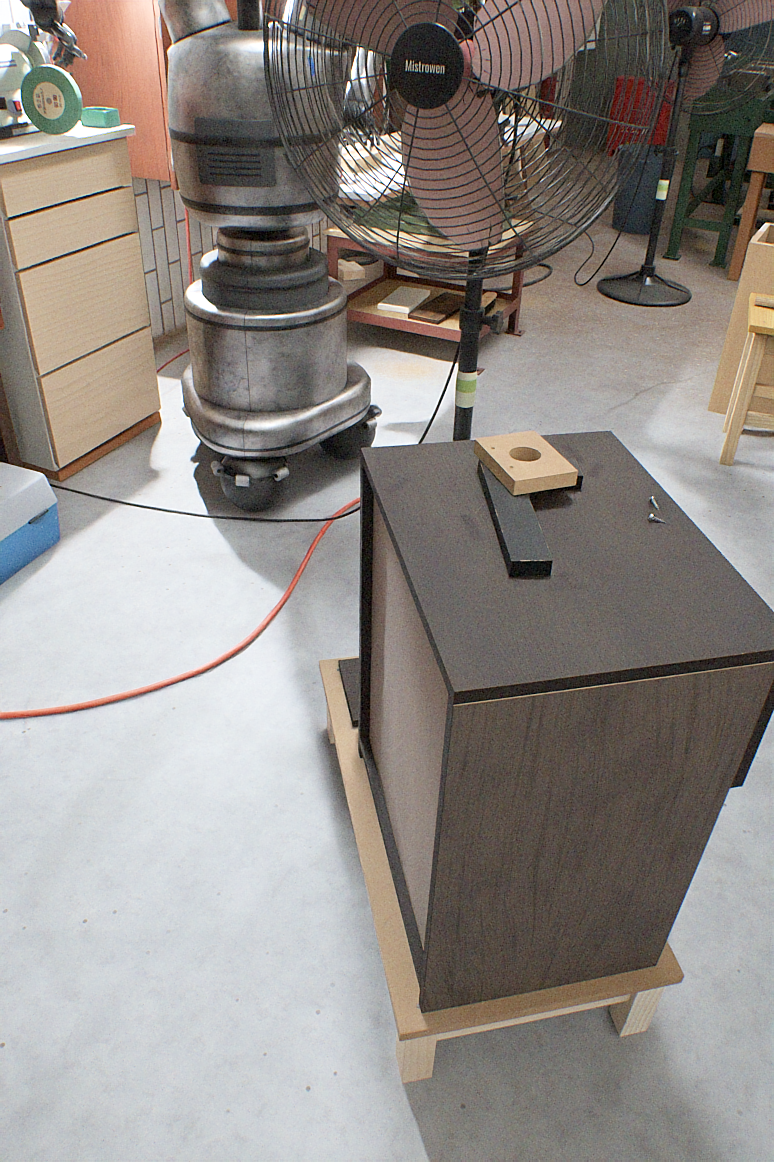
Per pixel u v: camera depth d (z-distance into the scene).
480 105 1.201
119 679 1.659
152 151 2.352
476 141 1.355
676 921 1.262
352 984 1.173
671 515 0.903
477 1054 1.098
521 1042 1.112
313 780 1.469
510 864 0.837
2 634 1.757
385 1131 1.019
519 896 0.875
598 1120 1.033
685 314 3.519
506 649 0.721
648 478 0.967
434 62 1.192
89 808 1.405
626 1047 1.108
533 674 0.696
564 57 1.127
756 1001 1.160
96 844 1.348
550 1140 1.013
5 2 2.144
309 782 1.465
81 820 1.385
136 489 2.245
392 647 1.013
